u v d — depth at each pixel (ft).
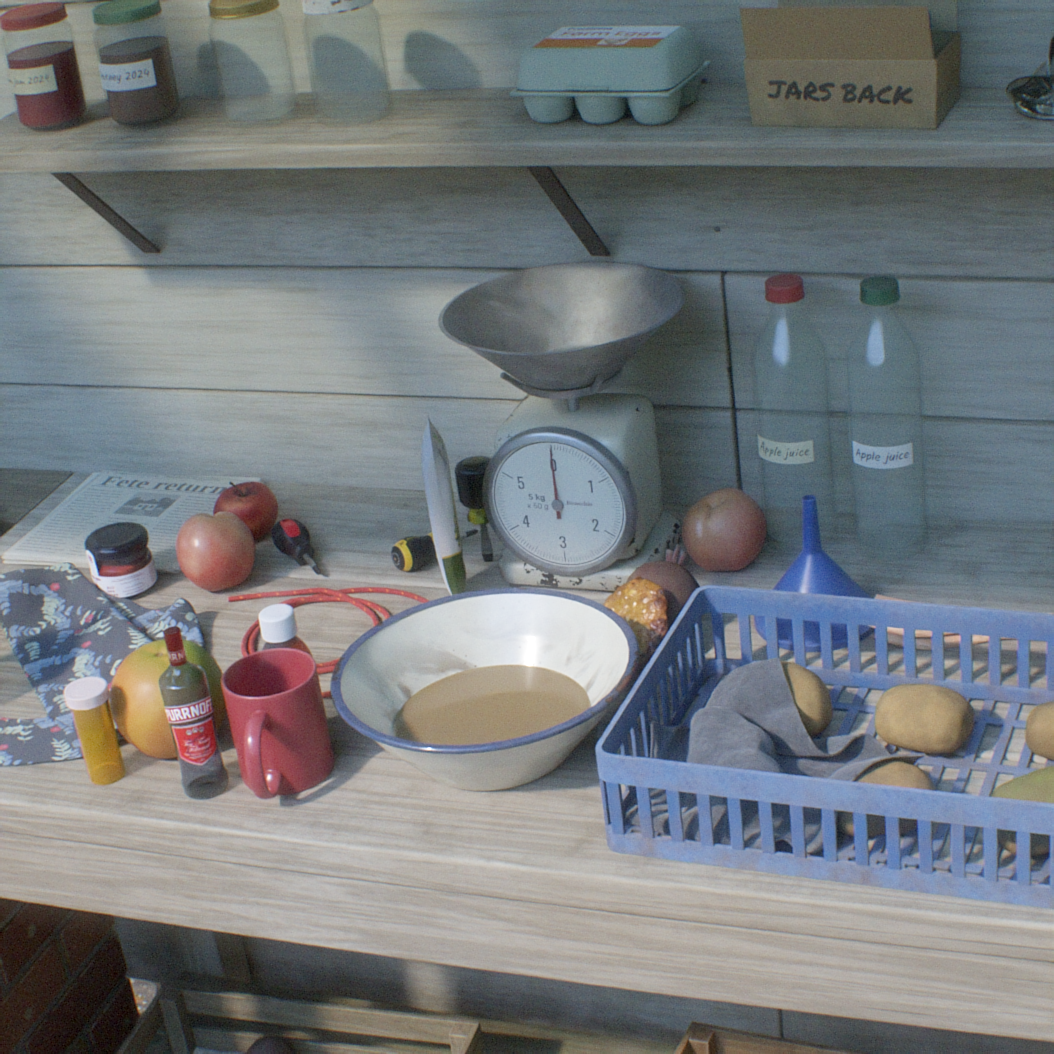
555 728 5.410
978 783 5.447
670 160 5.904
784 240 6.543
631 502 6.364
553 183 6.276
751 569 6.627
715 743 5.445
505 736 5.729
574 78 6.032
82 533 7.387
